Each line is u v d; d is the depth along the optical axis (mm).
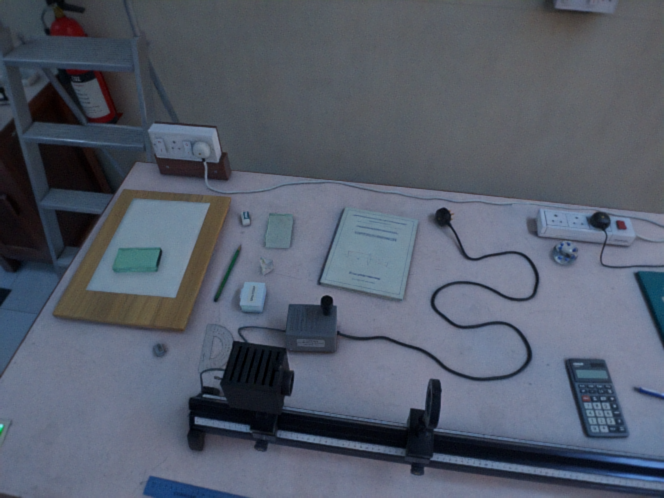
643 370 944
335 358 968
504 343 988
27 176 1820
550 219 1163
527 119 1741
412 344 988
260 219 1223
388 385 930
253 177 1328
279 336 1002
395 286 1070
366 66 1681
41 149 1879
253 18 1607
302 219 1222
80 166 2140
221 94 1860
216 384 933
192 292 1047
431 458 787
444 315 1026
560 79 1604
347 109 1828
